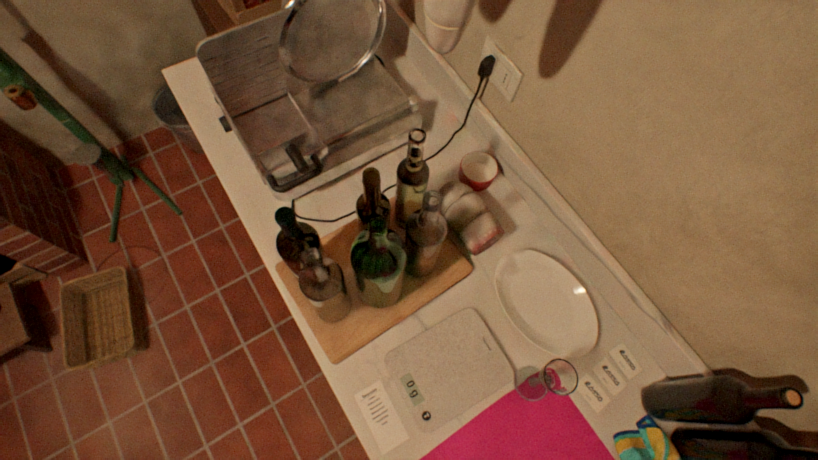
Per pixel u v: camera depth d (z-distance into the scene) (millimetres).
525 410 823
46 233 1599
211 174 2002
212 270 1819
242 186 982
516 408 824
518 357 863
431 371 826
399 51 1174
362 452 1577
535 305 902
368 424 798
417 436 795
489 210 907
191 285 1789
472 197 901
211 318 1739
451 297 905
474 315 874
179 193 1954
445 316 888
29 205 1593
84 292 1731
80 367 1522
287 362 1688
